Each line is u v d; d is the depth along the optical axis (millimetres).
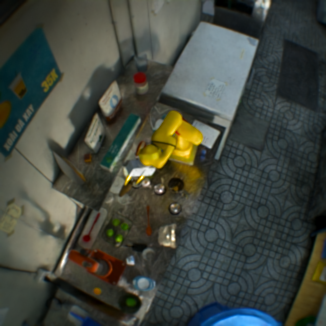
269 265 2433
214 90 2179
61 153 1306
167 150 1402
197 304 2326
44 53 904
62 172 1342
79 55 1126
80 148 1390
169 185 1875
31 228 1243
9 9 639
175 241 1742
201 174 1911
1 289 1076
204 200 2720
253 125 3027
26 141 1012
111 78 1501
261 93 3198
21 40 759
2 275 1067
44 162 1189
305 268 2384
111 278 1641
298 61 3414
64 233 1632
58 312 1501
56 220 1480
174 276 2444
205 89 2186
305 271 2371
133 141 1395
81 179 1253
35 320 1528
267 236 2549
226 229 2600
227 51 2353
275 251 2484
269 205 2670
